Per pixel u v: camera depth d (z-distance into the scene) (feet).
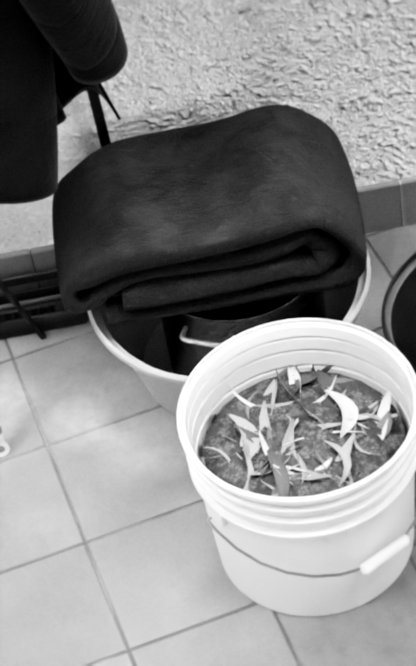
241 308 8.642
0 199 7.084
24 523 7.866
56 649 7.336
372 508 6.819
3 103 6.829
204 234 7.548
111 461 8.067
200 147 7.986
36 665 7.289
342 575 6.963
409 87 8.340
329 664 7.093
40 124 6.996
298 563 6.969
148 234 7.601
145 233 7.609
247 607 7.368
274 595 7.216
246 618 7.319
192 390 7.131
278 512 6.674
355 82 8.278
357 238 7.551
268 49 8.074
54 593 7.554
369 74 8.254
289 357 7.415
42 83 6.928
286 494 6.864
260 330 7.308
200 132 8.035
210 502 6.965
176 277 7.678
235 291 7.647
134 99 8.183
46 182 7.161
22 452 8.183
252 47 8.054
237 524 6.868
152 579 7.538
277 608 7.292
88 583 7.569
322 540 6.845
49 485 8.011
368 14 8.000
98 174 7.957
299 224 7.442
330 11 7.962
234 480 7.012
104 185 7.881
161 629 7.339
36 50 6.839
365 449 7.011
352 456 6.992
